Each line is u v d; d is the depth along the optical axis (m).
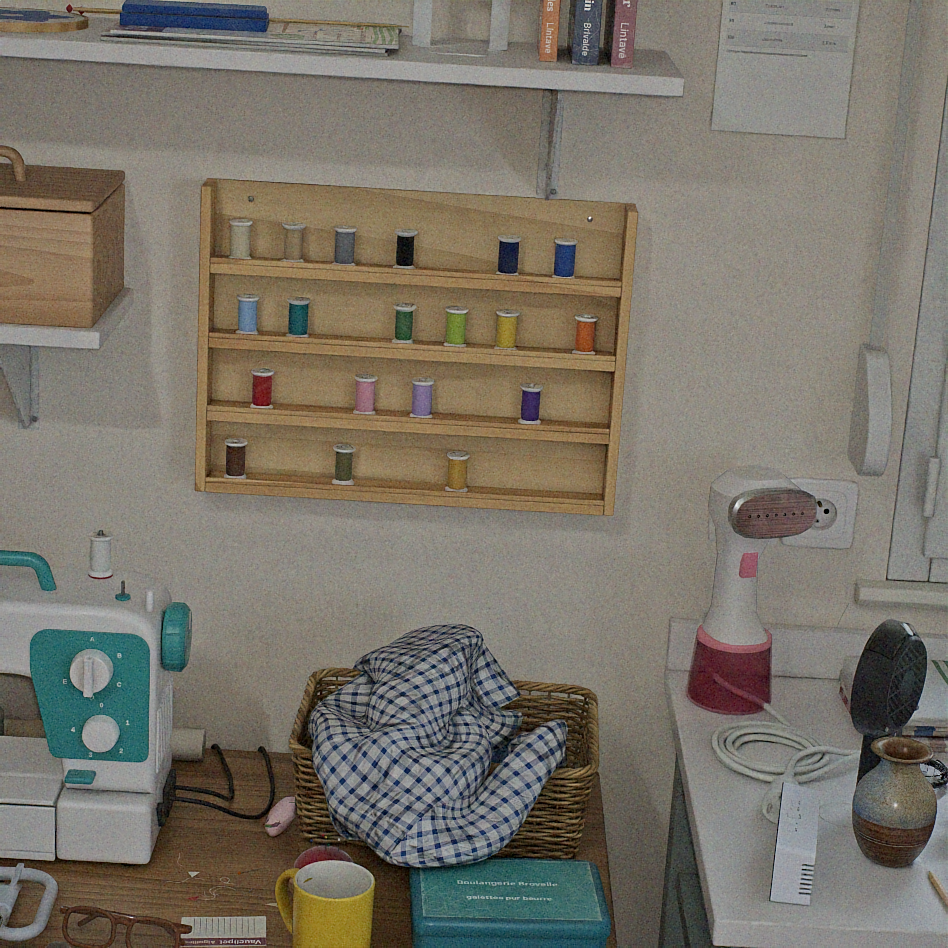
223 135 2.386
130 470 2.503
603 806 2.623
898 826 2.059
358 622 2.555
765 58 2.348
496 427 2.425
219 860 2.301
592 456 2.483
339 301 2.433
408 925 2.191
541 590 2.540
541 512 2.512
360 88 2.368
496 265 2.418
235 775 2.502
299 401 2.468
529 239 2.409
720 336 2.446
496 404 2.466
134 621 2.205
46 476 2.506
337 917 2.044
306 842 2.352
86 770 2.248
